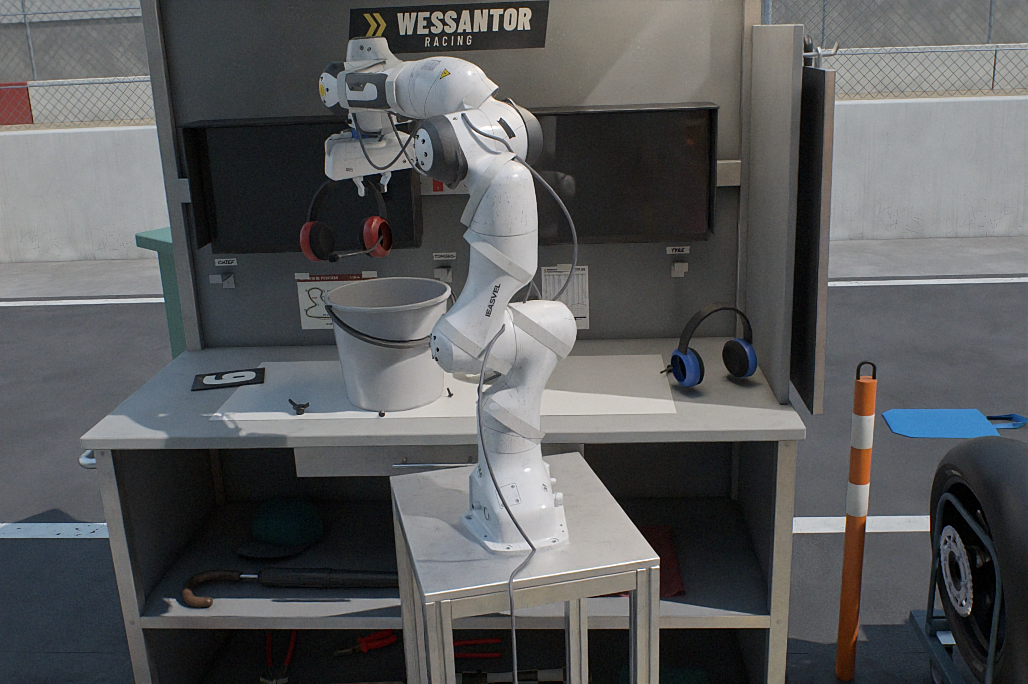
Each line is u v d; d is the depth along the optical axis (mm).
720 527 2626
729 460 2765
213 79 2538
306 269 2672
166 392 2412
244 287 2696
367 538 2644
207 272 2689
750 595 2309
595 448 2777
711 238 2587
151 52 2503
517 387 1731
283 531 2573
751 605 2269
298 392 2372
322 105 2542
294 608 2331
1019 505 2230
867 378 2549
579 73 2484
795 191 2042
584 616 2163
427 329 2188
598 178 2482
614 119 2438
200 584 2450
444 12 2458
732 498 2773
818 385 2109
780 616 2220
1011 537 2211
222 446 2140
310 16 2479
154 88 2529
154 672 2385
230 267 2682
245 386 2427
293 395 2353
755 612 2241
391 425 2154
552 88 2498
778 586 2198
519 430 1734
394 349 2166
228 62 2523
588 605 2297
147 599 2391
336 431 2133
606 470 2795
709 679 2652
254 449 2836
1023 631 2193
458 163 1604
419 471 2177
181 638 2591
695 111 2421
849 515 2645
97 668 3054
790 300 2110
